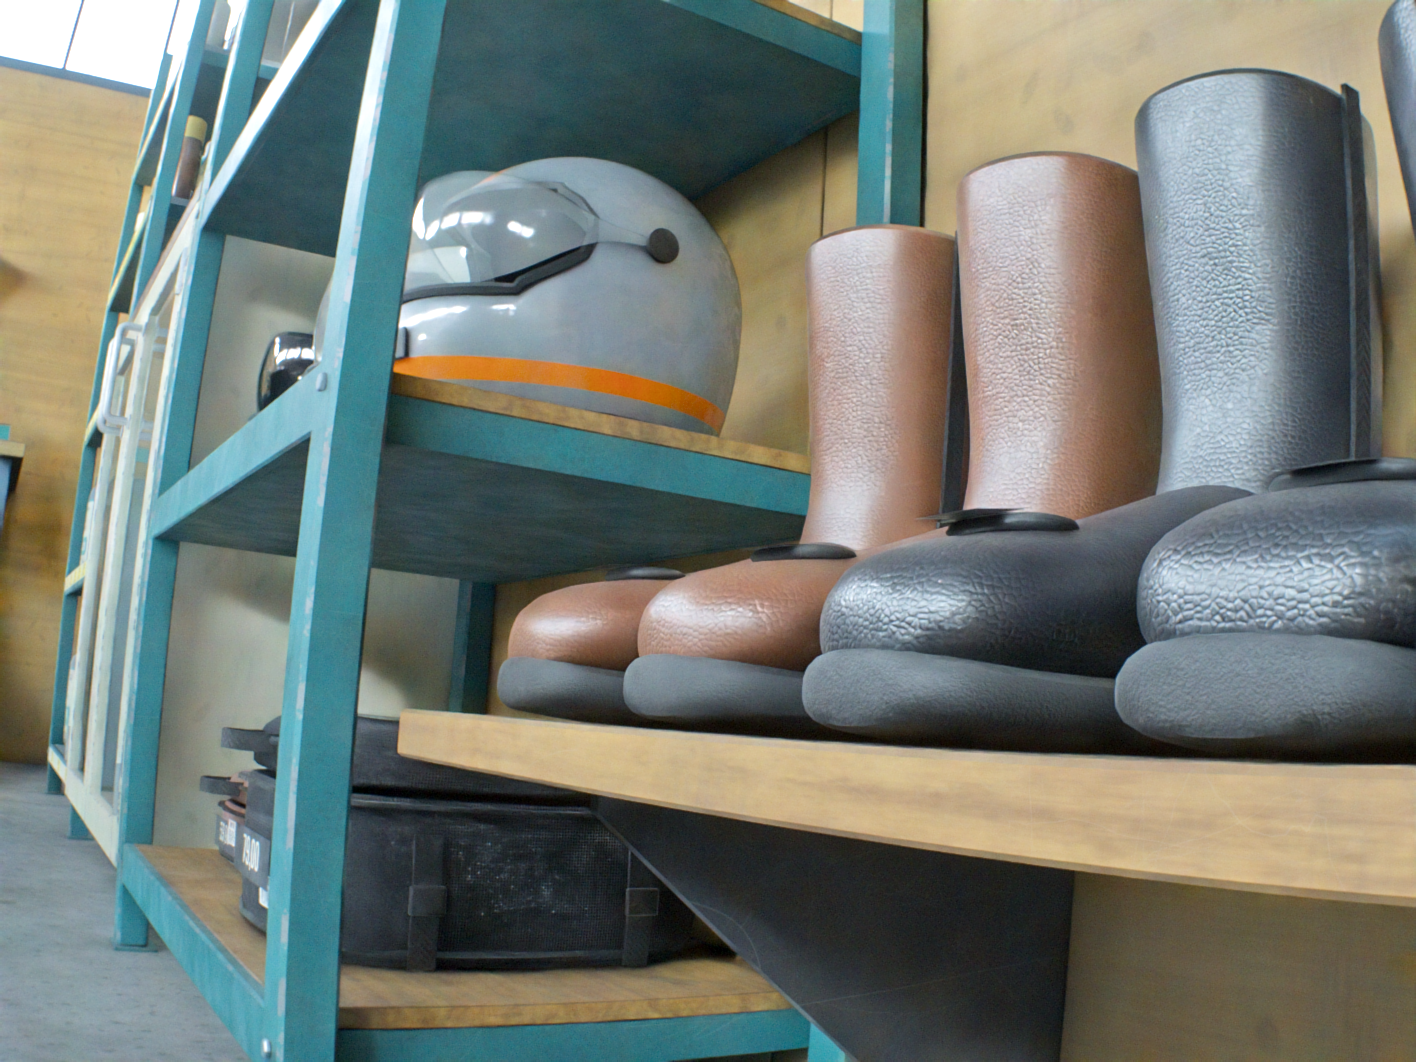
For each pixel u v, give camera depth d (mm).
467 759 570
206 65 2372
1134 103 789
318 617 680
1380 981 560
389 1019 712
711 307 921
